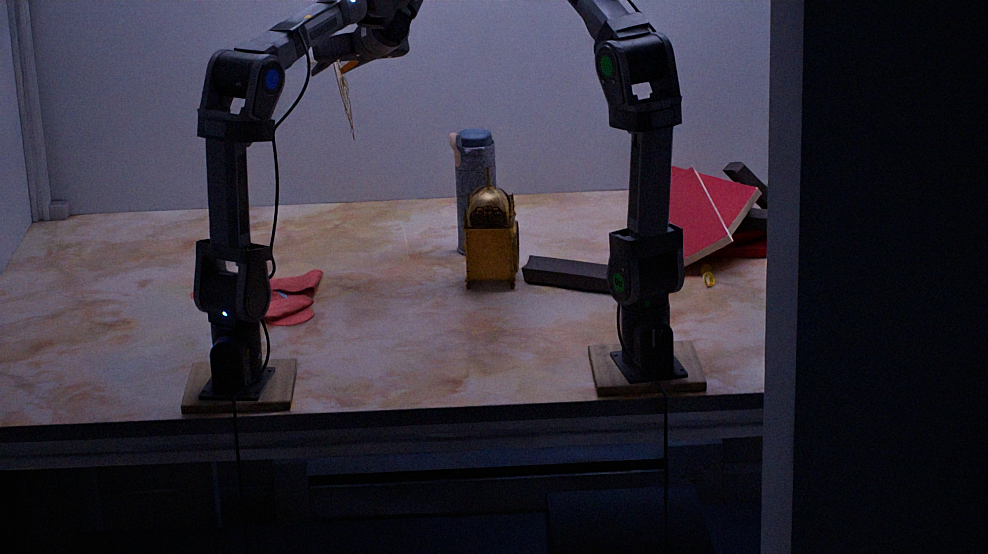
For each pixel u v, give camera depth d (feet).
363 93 10.353
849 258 4.275
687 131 10.490
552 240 9.842
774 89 4.469
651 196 7.804
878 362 4.366
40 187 10.372
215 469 11.899
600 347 8.357
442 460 12.263
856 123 4.165
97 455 7.984
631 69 7.662
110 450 8.010
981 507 4.509
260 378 8.095
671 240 7.942
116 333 8.830
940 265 4.289
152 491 11.736
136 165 10.450
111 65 10.250
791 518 4.501
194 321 8.940
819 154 4.187
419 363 8.370
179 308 9.108
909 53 4.115
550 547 9.587
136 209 10.537
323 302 9.116
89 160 10.430
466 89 10.365
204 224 10.290
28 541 11.754
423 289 9.234
